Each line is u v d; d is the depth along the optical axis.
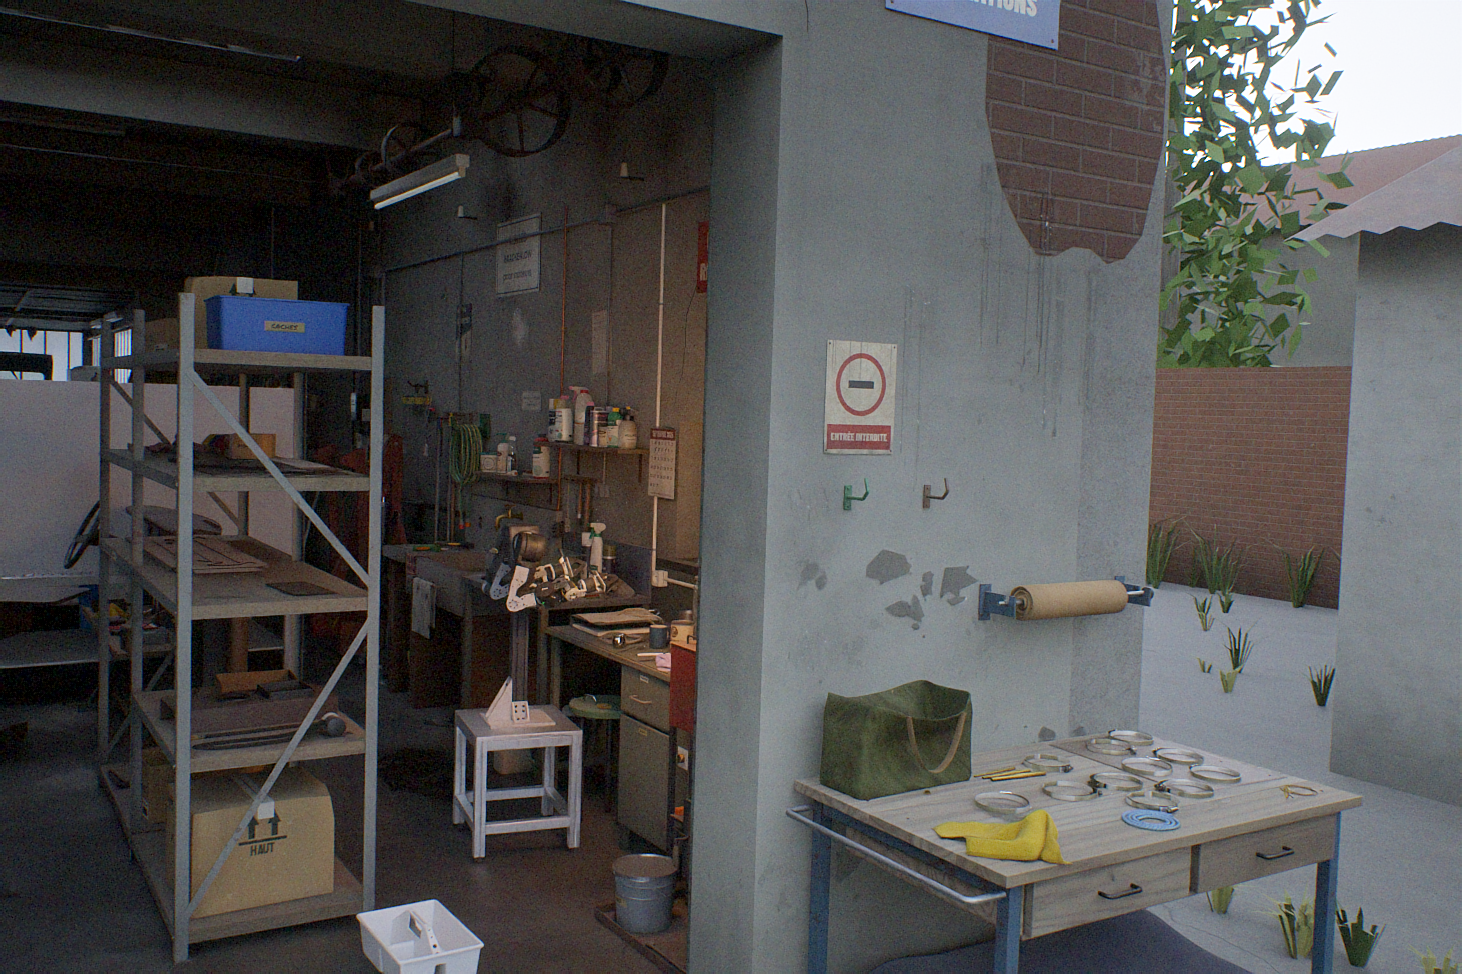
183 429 3.757
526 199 7.040
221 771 4.755
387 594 8.369
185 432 3.761
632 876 4.154
